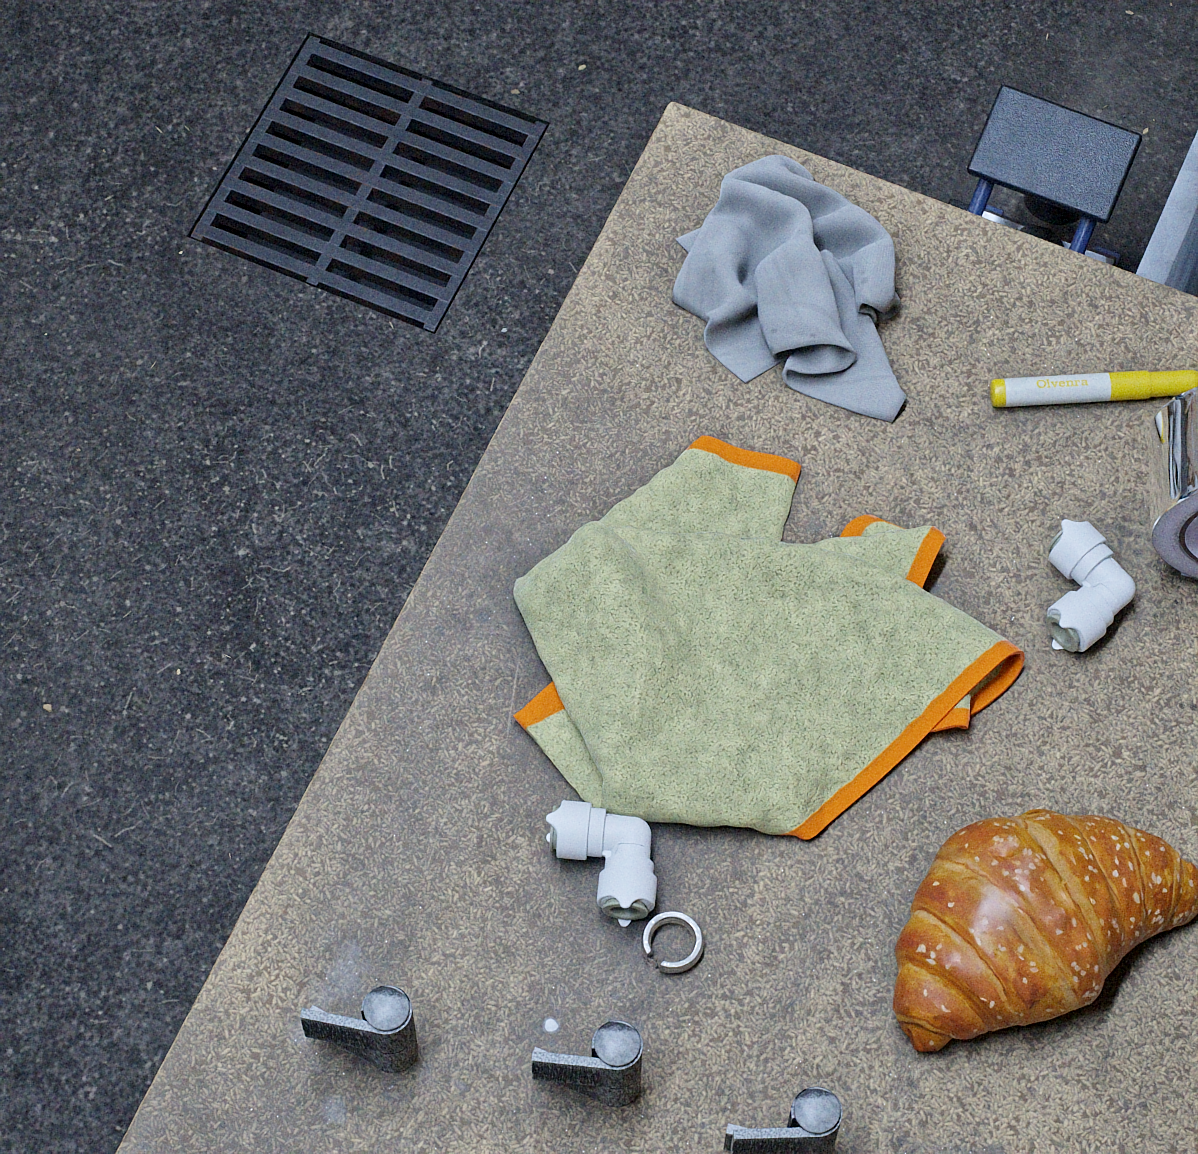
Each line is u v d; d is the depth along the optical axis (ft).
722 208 4.626
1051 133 7.333
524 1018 4.144
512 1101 4.093
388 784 4.292
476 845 4.254
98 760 7.414
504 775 4.301
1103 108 8.301
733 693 4.308
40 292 7.996
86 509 7.716
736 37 8.388
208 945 7.210
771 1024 4.145
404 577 7.644
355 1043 4.017
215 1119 4.076
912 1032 4.105
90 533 7.686
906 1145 4.074
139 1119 4.075
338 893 4.220
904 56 8.368
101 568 7.643
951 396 4.582
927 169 8.206
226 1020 4.137
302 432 7.823
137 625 7.575
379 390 7.880
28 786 7.382
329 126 8.707
